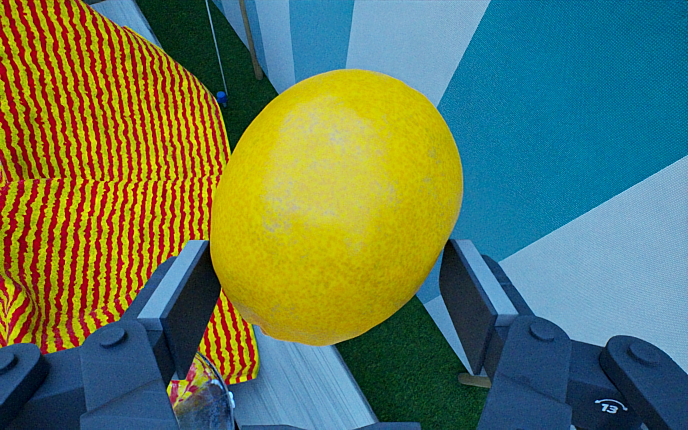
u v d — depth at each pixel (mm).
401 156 87
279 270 87
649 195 282
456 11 358
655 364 71
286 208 84
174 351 88
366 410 348
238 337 361
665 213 278
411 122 92
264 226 85
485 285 94
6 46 343
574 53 280
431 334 922
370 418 345
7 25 339
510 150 382
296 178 84
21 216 338
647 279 315
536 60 309
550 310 450
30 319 290
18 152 368
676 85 235
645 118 259
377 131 87
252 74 1200
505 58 335
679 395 65
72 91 393
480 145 418
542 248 409
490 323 86
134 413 56
